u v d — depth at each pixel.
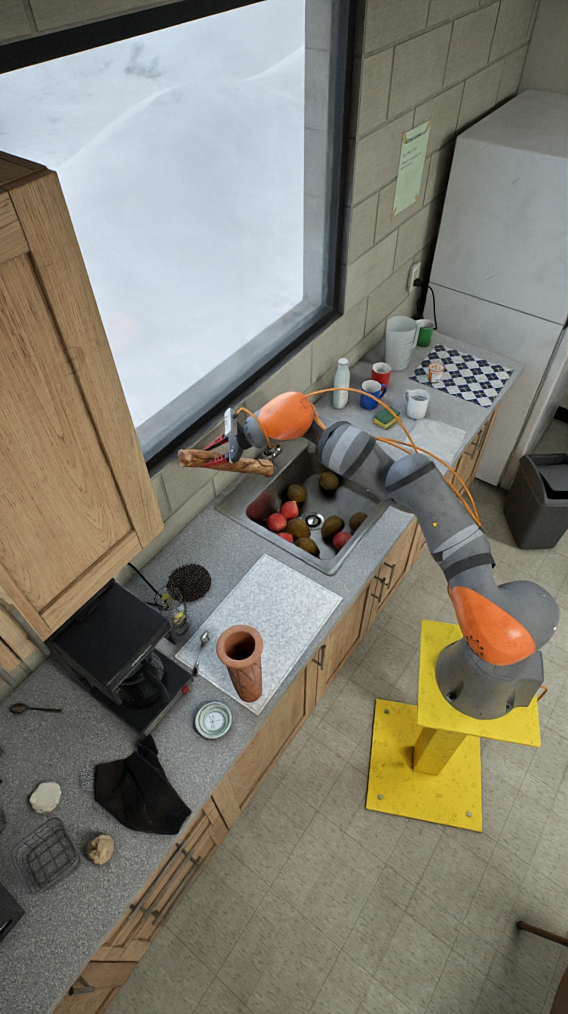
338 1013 1.815
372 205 2.001
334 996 1.841
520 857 2.083
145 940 1.739
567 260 2.219
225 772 1.447
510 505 3.015
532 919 1.965
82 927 1.235
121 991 1.854
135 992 1.852
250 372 1.918
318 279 2.170
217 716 1.516
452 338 2.631
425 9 1.725
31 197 0.664
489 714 1.539
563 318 2.373
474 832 2.136
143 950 1.763
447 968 1.883
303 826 2.154
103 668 1.239
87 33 0.978
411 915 1.975
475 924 1.958
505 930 1.946
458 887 2.026
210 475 1.929
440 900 2.002
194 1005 1.830
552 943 1.922
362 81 1.629
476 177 2.220
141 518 1.139
